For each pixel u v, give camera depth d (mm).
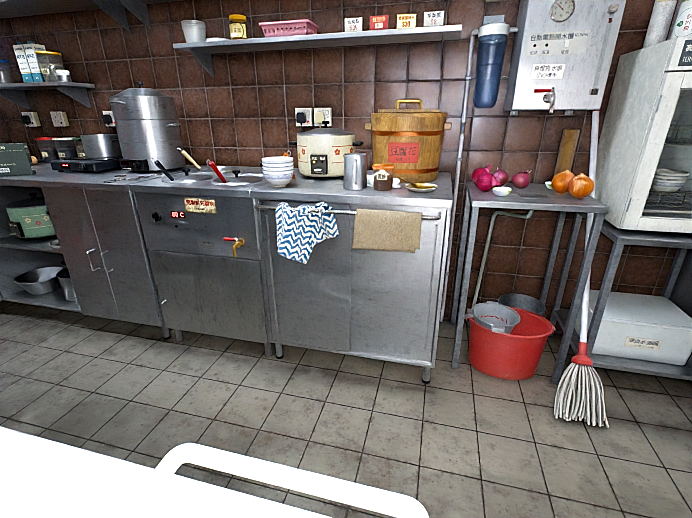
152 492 268
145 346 1876
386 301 1501
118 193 1611
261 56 1813
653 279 1724
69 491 269
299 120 1821
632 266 1727
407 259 1408
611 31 1260
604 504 1102
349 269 1473
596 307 1400
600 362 1475
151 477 279
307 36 1540
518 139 1655
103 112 2125
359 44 1660
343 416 1431
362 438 1334
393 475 1197
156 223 1618
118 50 1999
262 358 1774
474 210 1407
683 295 1638
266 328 1678
